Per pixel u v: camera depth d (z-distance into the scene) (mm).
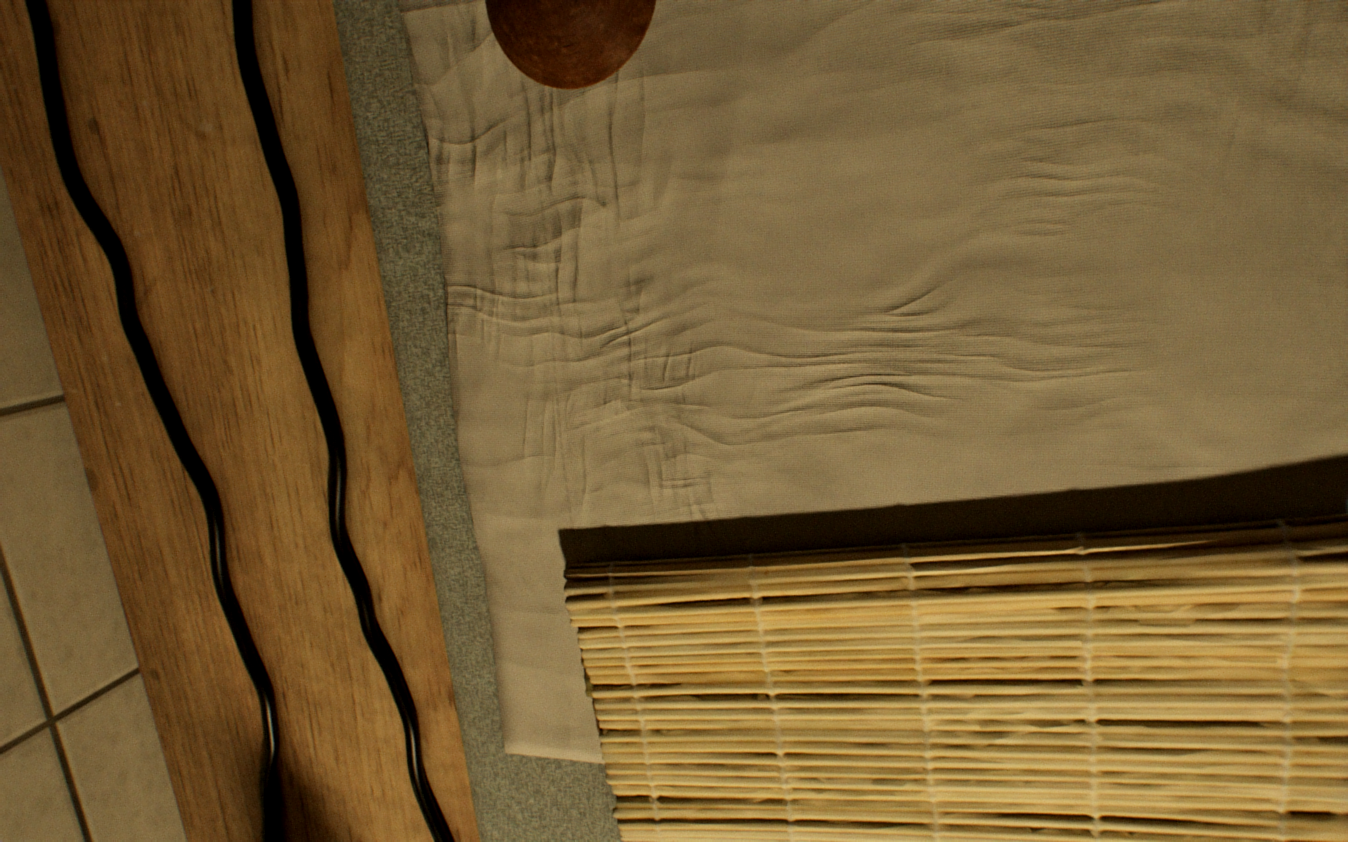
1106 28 233
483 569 342
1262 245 235
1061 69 238
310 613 409
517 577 338
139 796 466
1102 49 234
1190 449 254
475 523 337
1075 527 270
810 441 288
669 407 300
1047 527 272
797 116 262
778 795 320
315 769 437
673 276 287
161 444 409
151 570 434
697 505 307
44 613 419
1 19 371
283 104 341
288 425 383
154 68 354
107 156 374
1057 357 258
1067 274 251
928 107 251
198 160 360
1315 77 222
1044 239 251
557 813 366
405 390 334
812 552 290
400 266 318
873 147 258
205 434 399
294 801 448
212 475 404
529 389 314
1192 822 275
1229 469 252
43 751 418
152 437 410
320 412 367
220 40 342
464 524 341
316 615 408
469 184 300
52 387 424
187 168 363
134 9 350
